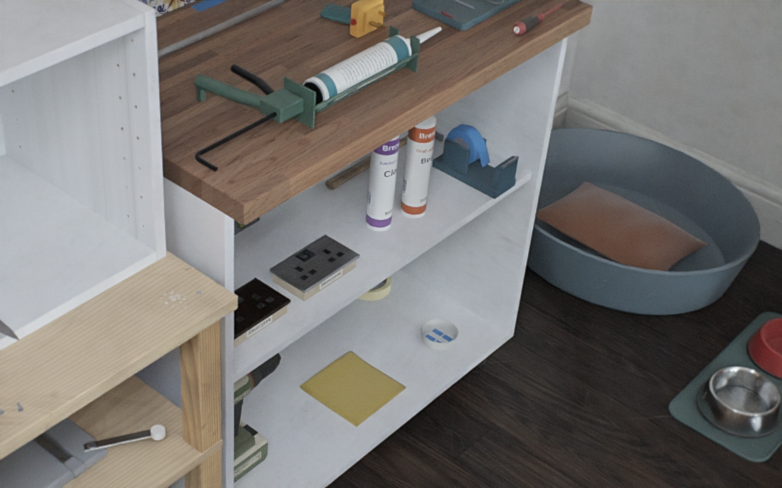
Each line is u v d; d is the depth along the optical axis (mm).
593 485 2656
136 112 1722
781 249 3349
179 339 1751
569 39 3457
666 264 3136
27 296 1753
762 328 3000
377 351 2784
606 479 2672
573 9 2322
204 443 1970
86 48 1561
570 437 2760
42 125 1901
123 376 1691
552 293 3140
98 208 1903
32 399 1626
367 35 2193
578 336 3021
